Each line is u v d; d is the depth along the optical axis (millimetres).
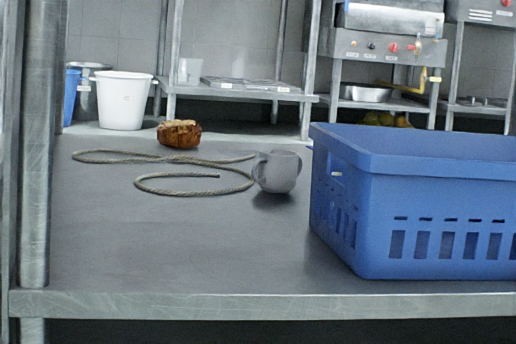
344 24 3684
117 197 1303
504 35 4567
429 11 3751
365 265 974
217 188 1443
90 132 3433
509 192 985
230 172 1607
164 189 1396
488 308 966
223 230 1156
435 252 984
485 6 3784
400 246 1130
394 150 1240
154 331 1316
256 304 894
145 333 1304
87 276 899
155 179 1474
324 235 1135
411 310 941
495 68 4595
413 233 972
